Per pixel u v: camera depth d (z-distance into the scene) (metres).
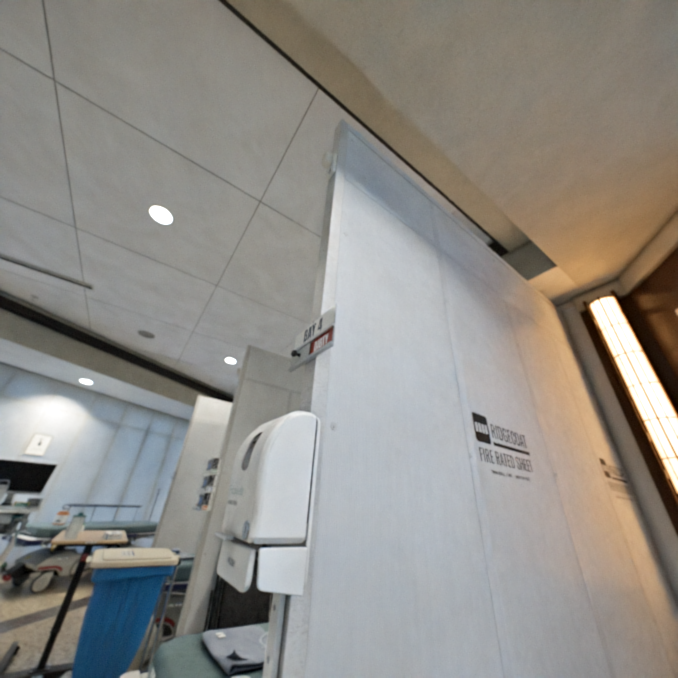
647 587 1.278
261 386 3.051
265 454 0.469
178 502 4.220
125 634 1.627
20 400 4.405
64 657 2.381
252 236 2.600
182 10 1.406
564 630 0.830
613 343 1.897
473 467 0.863
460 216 2.291
